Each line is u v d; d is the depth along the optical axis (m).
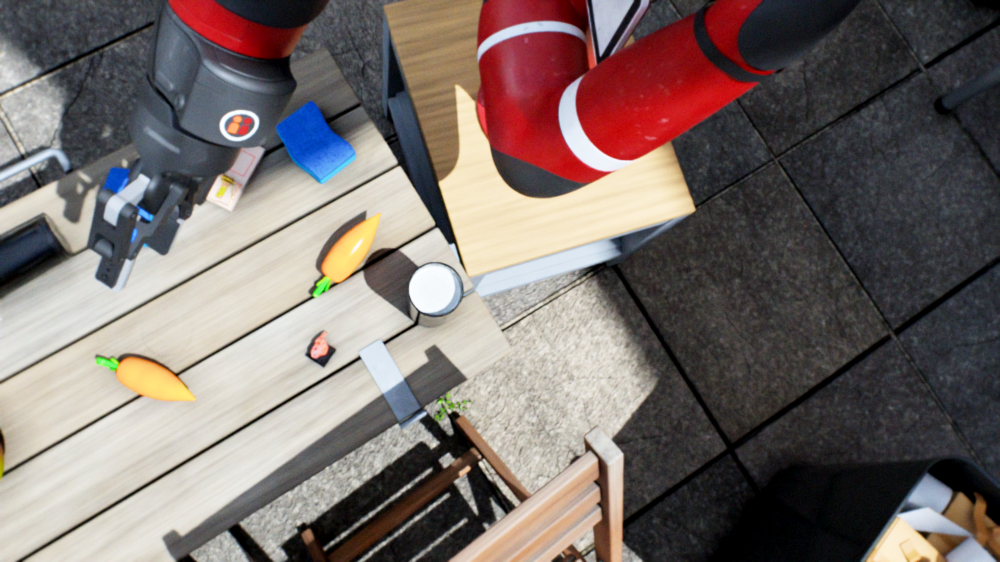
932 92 1.929
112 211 0.524
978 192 1.891
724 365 1.728
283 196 1.128
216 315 1.084
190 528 1.028
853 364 1.775
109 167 1.105
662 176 1.325
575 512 0.866
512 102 0.921
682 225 1.779
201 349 1.073
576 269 1.608
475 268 1.254
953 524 1.206
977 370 1.801
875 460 1.729
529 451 1.639
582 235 1.287
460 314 1.127
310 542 1.504
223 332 1.081
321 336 1.082
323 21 1.765
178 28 0.483
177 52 0.489
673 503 1.655
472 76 1.317
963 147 1.910
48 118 1.646
